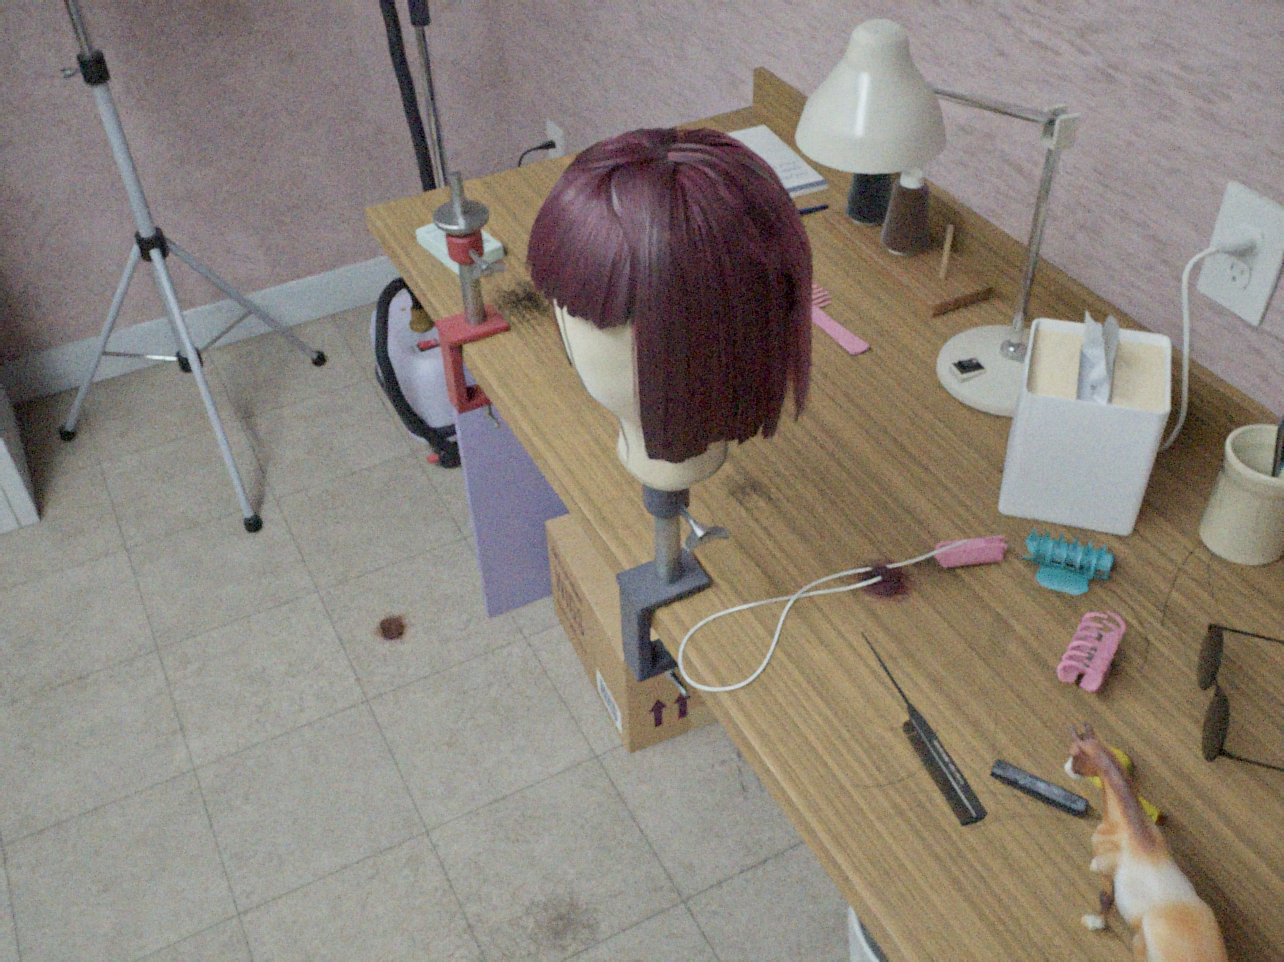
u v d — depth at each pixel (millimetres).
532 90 2932
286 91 2830
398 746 2188
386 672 2312
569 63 2684
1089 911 970
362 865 2017
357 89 2902
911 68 1141
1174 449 1367
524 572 2371
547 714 2230
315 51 2808
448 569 2505
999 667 1149
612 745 2176
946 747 1086
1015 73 1494
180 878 2010
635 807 2082
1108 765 888
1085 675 1115
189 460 2780
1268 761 1067
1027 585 1224
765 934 1909
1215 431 1370
